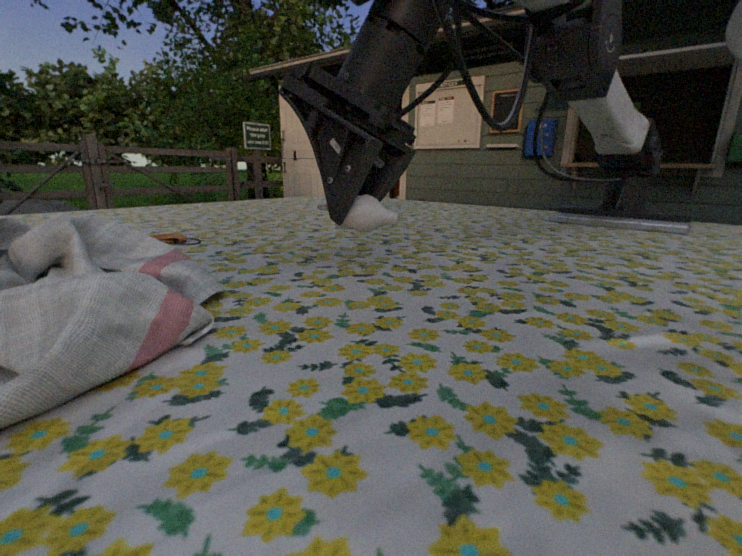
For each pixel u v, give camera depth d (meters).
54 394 0.136
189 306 0.198
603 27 0.420
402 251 0.417
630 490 0.109
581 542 0.094
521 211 0.836
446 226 0.602
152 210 0.750
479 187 3.984
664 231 0.574
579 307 0.255
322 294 0.273
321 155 0.325
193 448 0.123
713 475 0.115
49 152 40.621
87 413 0.139
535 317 0.236
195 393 0.152
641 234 0.556
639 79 5.577
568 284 0.306
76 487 0.107
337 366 0.175
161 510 0.101
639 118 0.580
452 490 0.108
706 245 0.480
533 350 0.193
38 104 37.489
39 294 0.164
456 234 0.530
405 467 0.116
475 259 0.385
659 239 0.517
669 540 0.095
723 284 0.313
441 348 0.194
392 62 0.300
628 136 0.573
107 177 4.019
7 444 0.123
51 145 3.627
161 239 0.435
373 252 0.410
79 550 0.090
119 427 0.132
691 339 0.209
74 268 0.224
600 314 0.243
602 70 0.442
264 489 0.108
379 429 0.133
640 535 0.096
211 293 0.246
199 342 0.196
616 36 0.443
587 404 0.149
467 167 4.024
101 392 0.152
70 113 38.612
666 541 0.095
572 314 0.242
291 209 0.804
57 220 0.239
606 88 0.479
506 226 0.612
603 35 0.423
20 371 0.149
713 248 0.462
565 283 0.309
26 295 0.164
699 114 5.254
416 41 0.304
